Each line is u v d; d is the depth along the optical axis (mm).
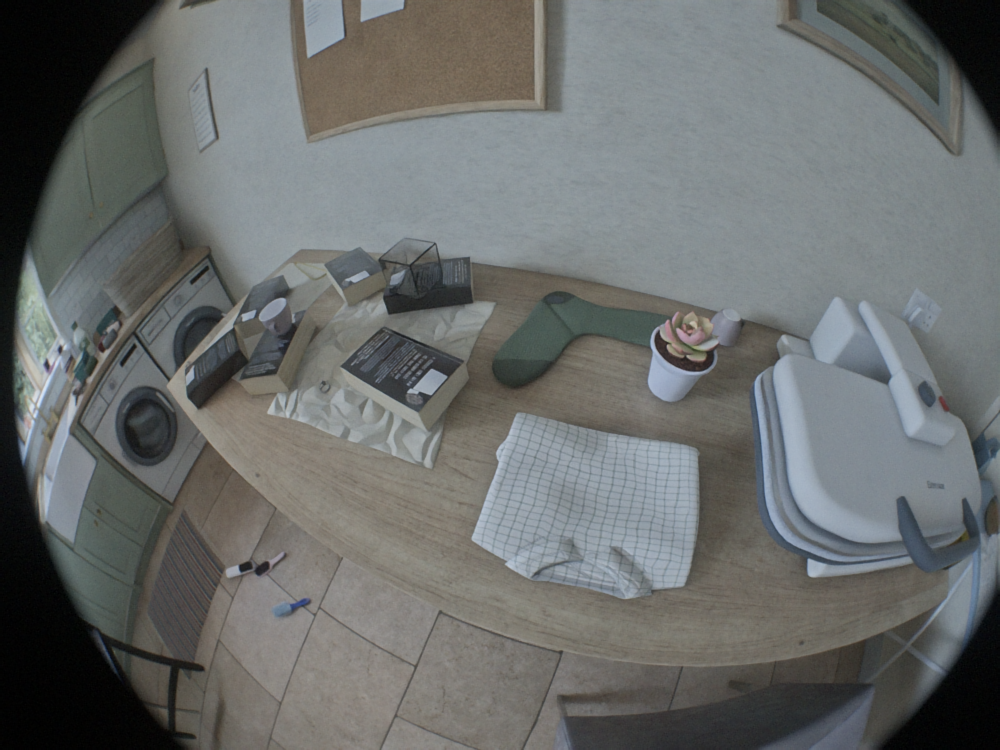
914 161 184
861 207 323
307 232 805
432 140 527
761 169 383
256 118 514
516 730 584
